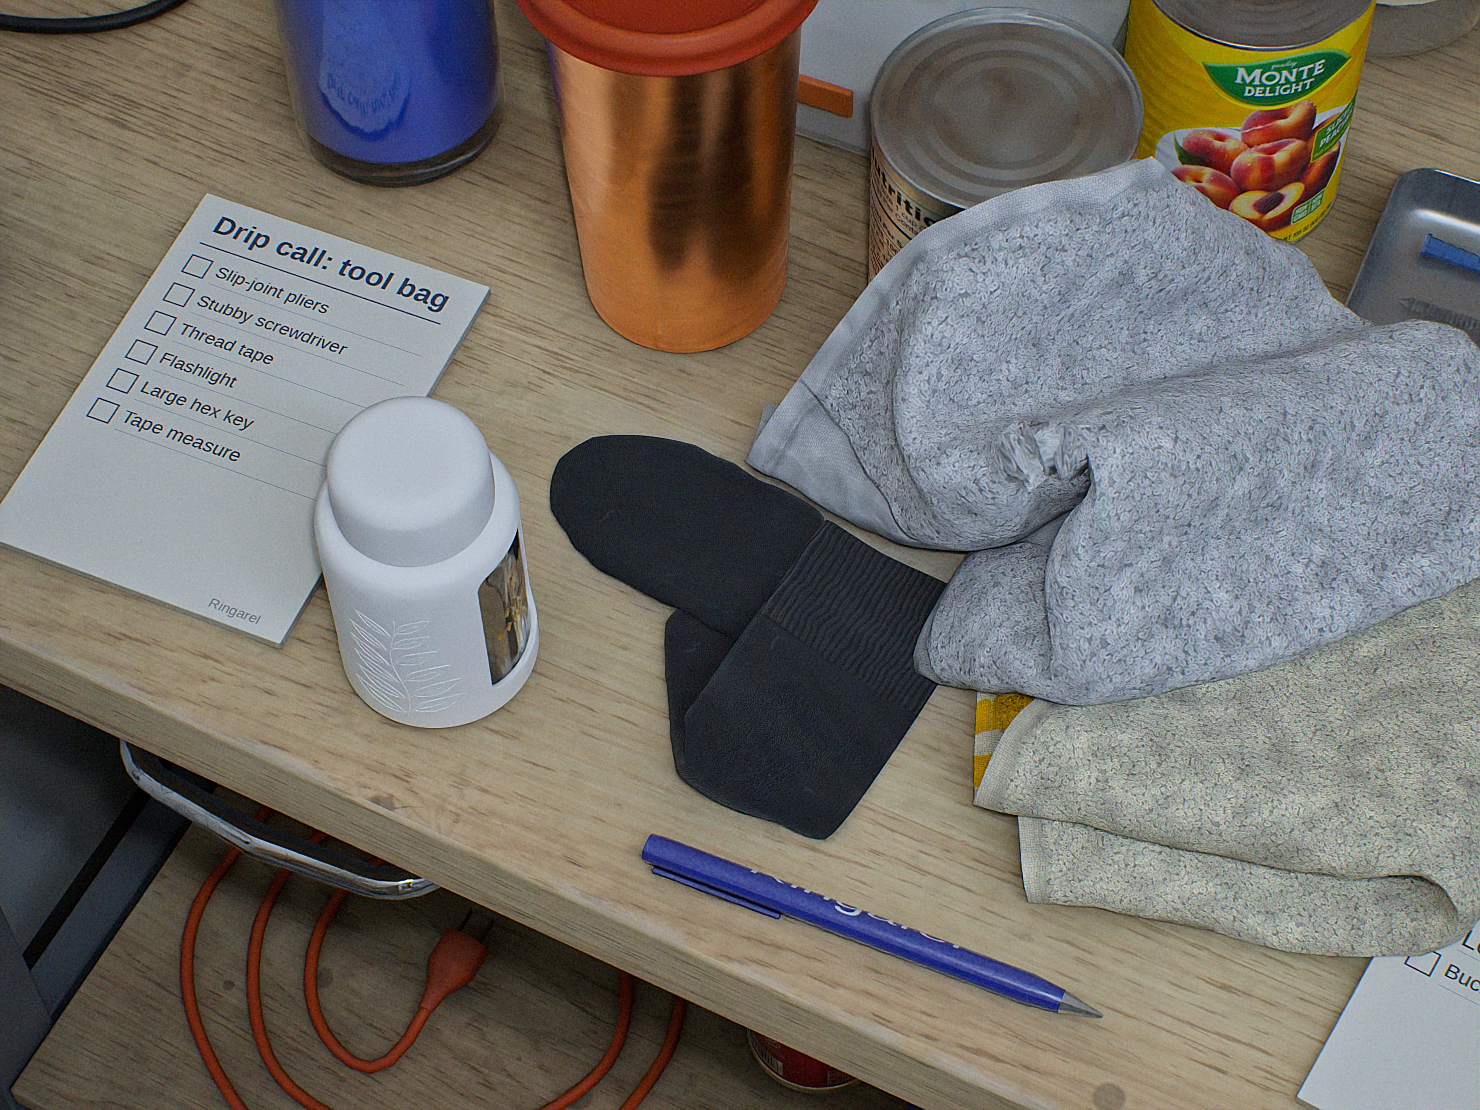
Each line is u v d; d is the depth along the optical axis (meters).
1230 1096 0.913
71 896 1.859
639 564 1.010
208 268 1.077
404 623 0.931
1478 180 1.092
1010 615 0.951
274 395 1.048
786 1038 0.958
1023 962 0.937
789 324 1.064
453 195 1.097
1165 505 0.914
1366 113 1.109
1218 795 0.914
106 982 1.664
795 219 1.088
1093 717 0.935
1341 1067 0.913
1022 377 0.964
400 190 1.099
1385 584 0.951
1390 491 0.970
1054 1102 0.913
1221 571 0.938
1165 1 1.003
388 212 1.094
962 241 0.941
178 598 1.006
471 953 1.649
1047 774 0.926
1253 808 0.911
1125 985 0.932
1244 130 1.023
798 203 1.092
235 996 1.658
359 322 1.063
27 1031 1.630
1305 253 1.033
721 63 0.925
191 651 1.000
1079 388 0.973
